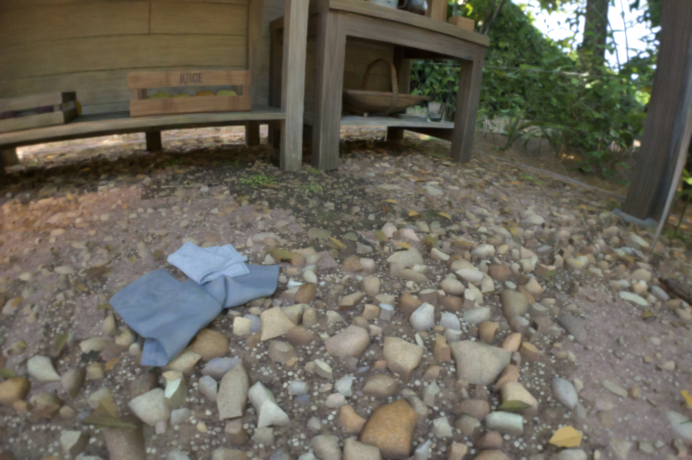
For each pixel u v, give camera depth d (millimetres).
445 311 521
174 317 403
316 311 500
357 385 376
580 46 2212
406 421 310
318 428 307
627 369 366
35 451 220
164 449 267
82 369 328
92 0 1030
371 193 994
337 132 1182
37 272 473
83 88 1148
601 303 520
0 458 187
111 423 250
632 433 273
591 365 381
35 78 1018
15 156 1169
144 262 546
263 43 1491
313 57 1646
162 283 479
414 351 412
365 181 1134
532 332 445
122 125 837
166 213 758
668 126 829
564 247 771
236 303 471
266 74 1558
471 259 687
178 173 1100
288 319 462
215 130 2019
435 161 1494
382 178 1204
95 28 1083
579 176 1561
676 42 740
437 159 1565
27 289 426
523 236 810
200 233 681
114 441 245
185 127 1454
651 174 908
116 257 555
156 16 1198
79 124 810
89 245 557
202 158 1294
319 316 490
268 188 972
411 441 301
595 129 1709
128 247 594
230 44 1415
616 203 1120
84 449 241
